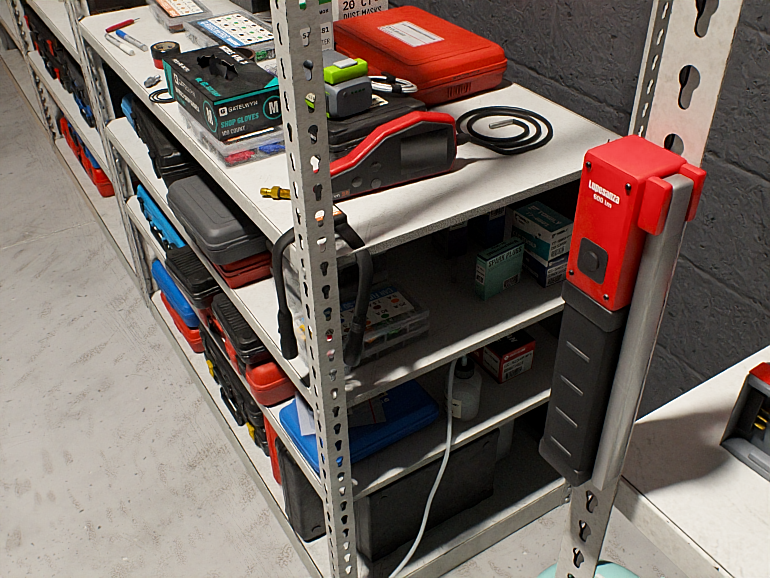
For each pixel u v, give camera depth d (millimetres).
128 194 2113
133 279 2451
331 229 961
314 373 1116
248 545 1690
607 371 476
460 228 1417
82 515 1762
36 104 3465
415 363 1221
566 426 522
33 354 2212
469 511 1663
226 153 1229
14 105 3644
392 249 1480
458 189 1131
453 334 1276
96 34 1717
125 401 2053
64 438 1952
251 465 1782
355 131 1155
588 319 463
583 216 434
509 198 1118
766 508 538
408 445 1381
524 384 1500
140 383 2107
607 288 437
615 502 575
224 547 1687
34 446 1932
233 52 1309
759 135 1125
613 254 423
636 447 585
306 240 953
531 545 1676
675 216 400
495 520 1643
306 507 1534
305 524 1562
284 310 1077
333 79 1128
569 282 467
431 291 1371
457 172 1173
